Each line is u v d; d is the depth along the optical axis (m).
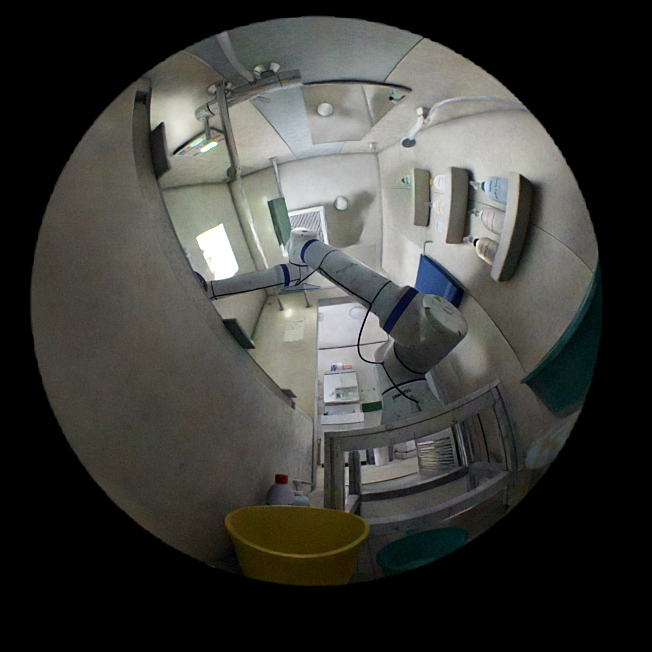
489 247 0.298
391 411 0.341
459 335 0.265
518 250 0.202
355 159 1.117
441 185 0.442
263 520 0.087
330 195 1.378
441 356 0.308
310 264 0.612
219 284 0.570
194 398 0.171
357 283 0.466
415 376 0.375
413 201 0.679
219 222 1.181
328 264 0.536
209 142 0.326
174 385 0.144
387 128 0.472
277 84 0.109
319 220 1.425
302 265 0.701
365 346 3.264
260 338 1.596
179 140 0.217
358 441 0.256
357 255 1.795
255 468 0.230
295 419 0.590
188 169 0.490
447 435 0.425
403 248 1.181
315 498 0.401
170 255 0.168
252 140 0.491
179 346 0.172
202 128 0.226
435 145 0.389
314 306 1.859
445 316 0.301
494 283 0.355
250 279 0.633
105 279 0.065
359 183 1.278
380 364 0.489
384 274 1.521
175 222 0.693
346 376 2.671
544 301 0.129
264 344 1.525
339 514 0.110
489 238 0.306
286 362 1.328
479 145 0.171
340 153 1.085
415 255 1.002
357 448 0.244
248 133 0.403
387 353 0.466
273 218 0.976
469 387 0.469
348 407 2.311
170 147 0.221
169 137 0.168
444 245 0.648
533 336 0.168
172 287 0.172
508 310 0.290
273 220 0.973
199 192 0.865
